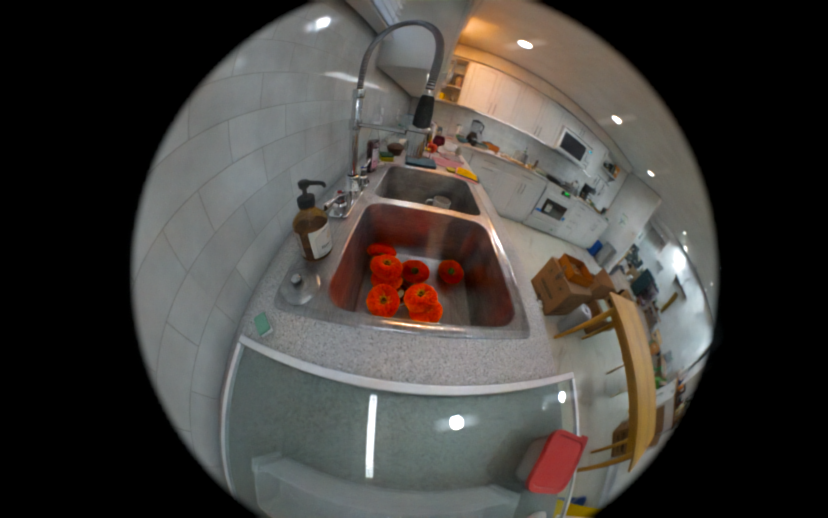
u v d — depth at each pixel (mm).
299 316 253
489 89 1368
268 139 180
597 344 1443
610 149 1413
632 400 376
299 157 303
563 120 1431
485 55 937
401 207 523
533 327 339
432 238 607
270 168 222
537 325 345
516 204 2432
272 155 212
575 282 1344
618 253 2426
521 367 276
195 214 85
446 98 1610
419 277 576
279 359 190
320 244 302
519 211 2521
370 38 222
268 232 276
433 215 544
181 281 73
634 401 354
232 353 166
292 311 252
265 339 208
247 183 177
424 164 814
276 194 270
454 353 277
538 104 1372
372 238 588
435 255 662
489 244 516
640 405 277
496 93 1397
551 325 1501
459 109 1845
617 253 2455
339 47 161
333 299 321
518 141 2111
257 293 250
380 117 806
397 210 530
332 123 377
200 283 112
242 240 202
